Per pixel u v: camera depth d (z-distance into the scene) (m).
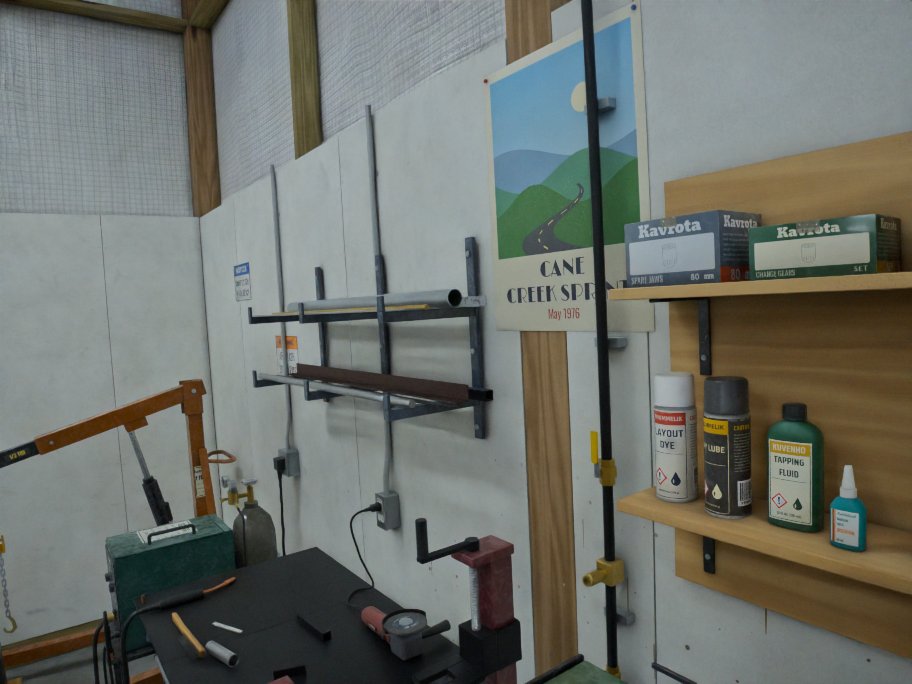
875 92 0.794
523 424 1.423
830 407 0.856
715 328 0.992
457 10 1.709
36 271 3.125
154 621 1.850
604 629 1.266
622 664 1.233
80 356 3.254
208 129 3.627
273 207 2.554
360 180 1.965
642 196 1.109
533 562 1.434
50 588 3.176
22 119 3.158
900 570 0.676
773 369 0.919
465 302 1.485
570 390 1.295
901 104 0.771
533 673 1.462
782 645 0.957
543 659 1.430
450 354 1.637
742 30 0.933
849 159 0.809
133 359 3.411
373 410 2.015
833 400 0.852
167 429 3.524
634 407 1.163
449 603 1.738
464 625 1.335
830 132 0.845
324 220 2.205
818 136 0.859
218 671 1.573
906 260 0.765
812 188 0.852
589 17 1.123
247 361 3.061
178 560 2.243
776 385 0.917
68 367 3.221
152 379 3.472
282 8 2.713
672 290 0.872
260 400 2.944
